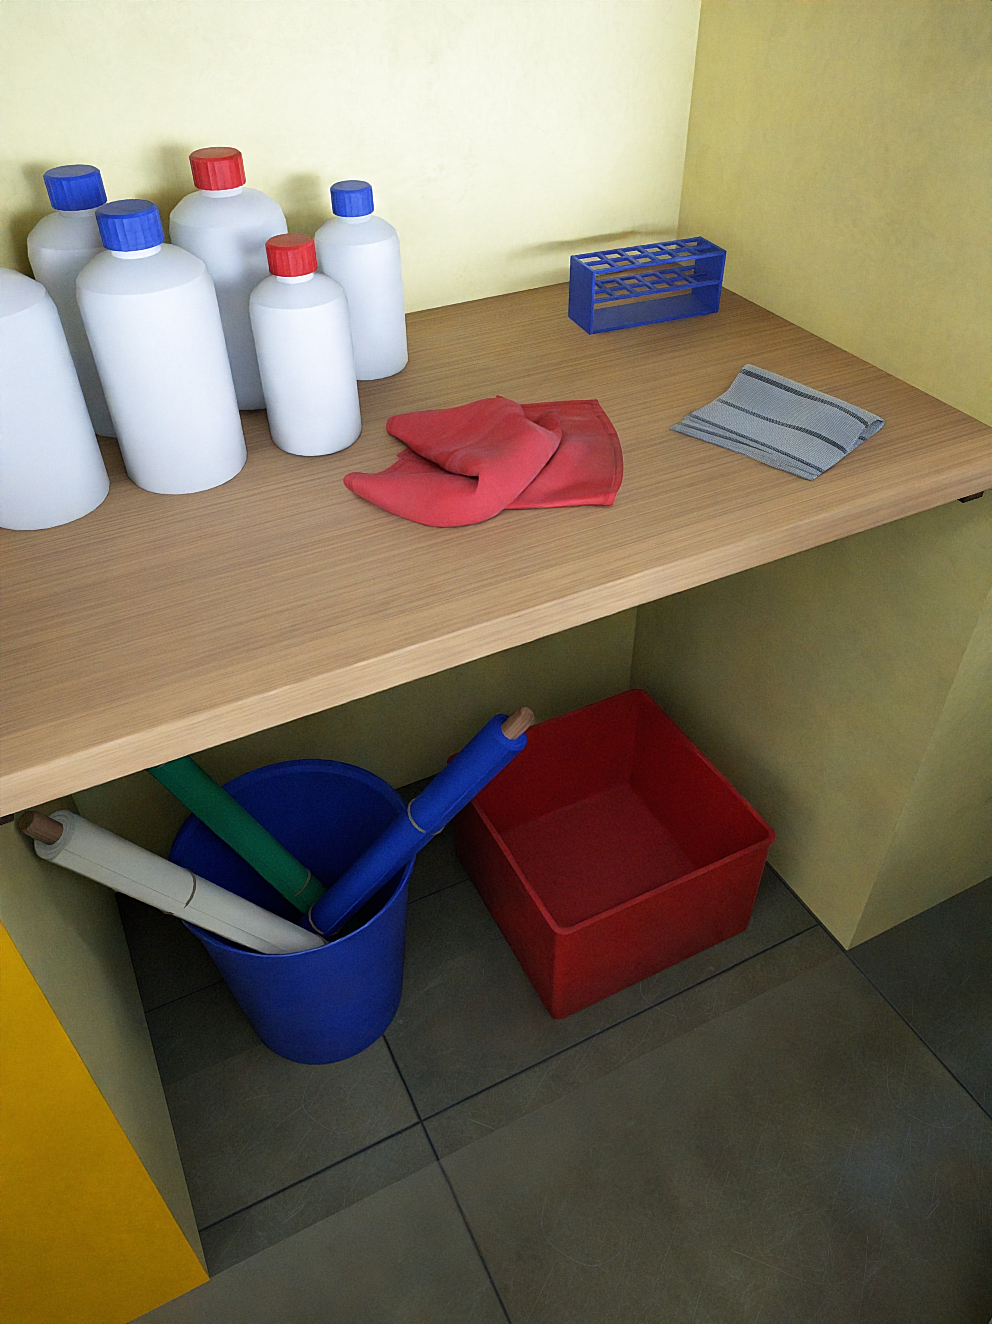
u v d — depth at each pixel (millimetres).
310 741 1407
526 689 1554
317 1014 1103
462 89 976
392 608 679
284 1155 1127
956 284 859
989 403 865
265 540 745
